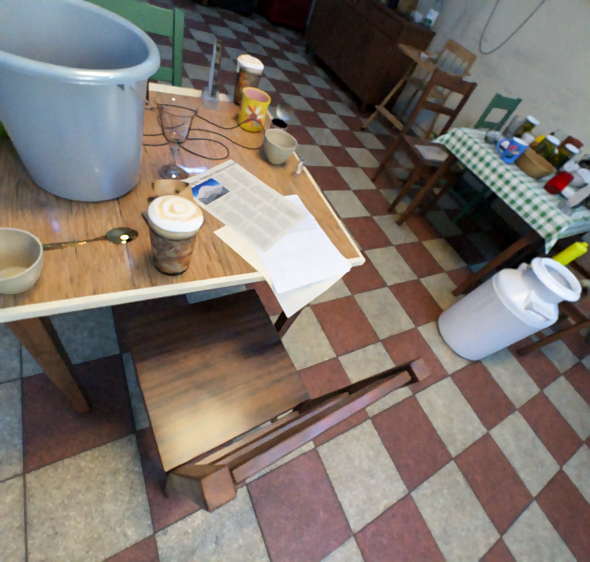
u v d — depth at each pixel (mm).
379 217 2368
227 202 766
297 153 2538
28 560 813
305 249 756
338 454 1229
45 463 934
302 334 1509
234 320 921
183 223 488
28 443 948
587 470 1587
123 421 1061
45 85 430
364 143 3092
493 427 1555
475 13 2780
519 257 2283
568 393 1885
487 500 1318
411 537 1139
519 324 1467
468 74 2734
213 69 926
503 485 1383
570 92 2333
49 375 739
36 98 444
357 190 2500
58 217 586
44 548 834
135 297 550
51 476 922
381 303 1818
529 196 1589
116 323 1249
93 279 536
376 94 3406
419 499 1229
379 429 1348
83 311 1235
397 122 2962
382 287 1906
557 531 1339
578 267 2007
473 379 1700
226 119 1005
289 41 4307
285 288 678
